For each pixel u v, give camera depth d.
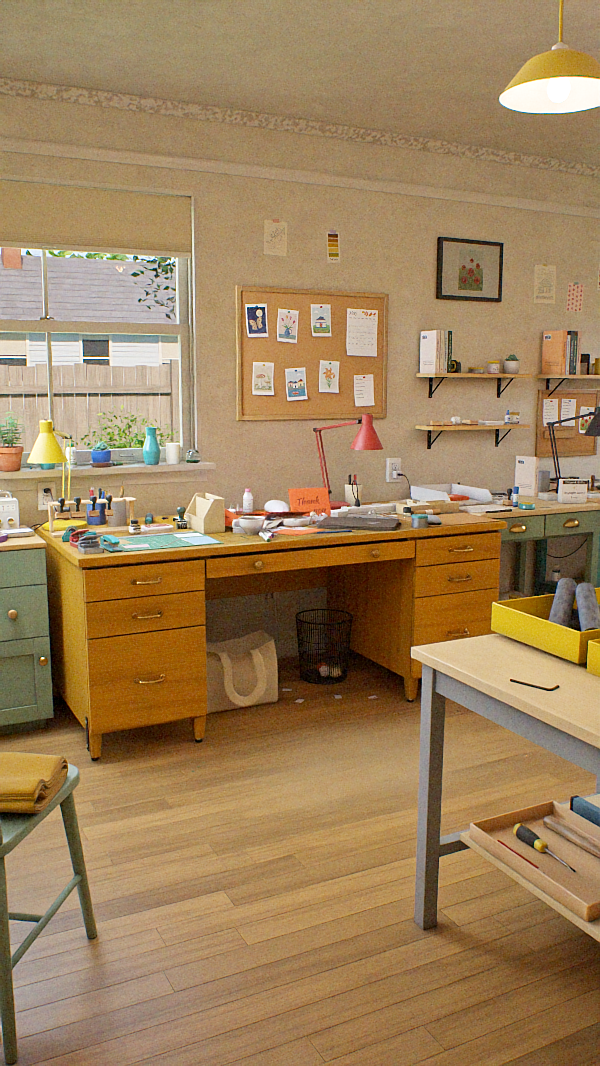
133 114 3.641
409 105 3.724
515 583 4.911
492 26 2.867
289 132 3.959
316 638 4.427
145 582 3.066
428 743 2.103
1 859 1.739
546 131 4.089
